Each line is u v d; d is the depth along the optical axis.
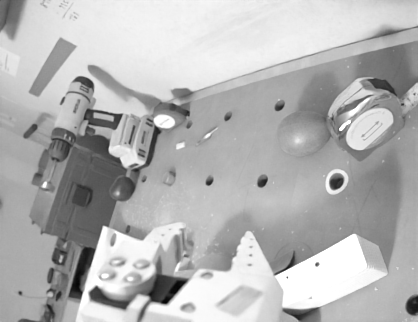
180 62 0.665
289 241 0.404
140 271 0.113
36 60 0.842
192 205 0.599
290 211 0.423
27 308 2.170
